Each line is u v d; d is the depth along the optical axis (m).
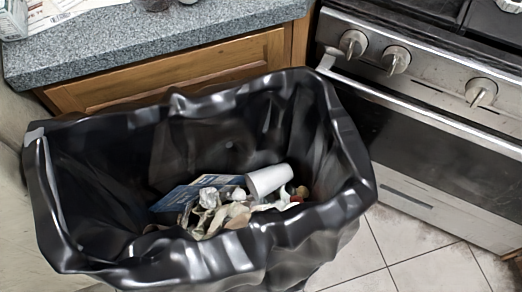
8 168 0.667
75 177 0.716
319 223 0.749
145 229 1.055
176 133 0.886
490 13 0.781
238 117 0.910
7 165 0.667
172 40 0.766
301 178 1.223
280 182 1.163
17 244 0.881
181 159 0.978
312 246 0.893
